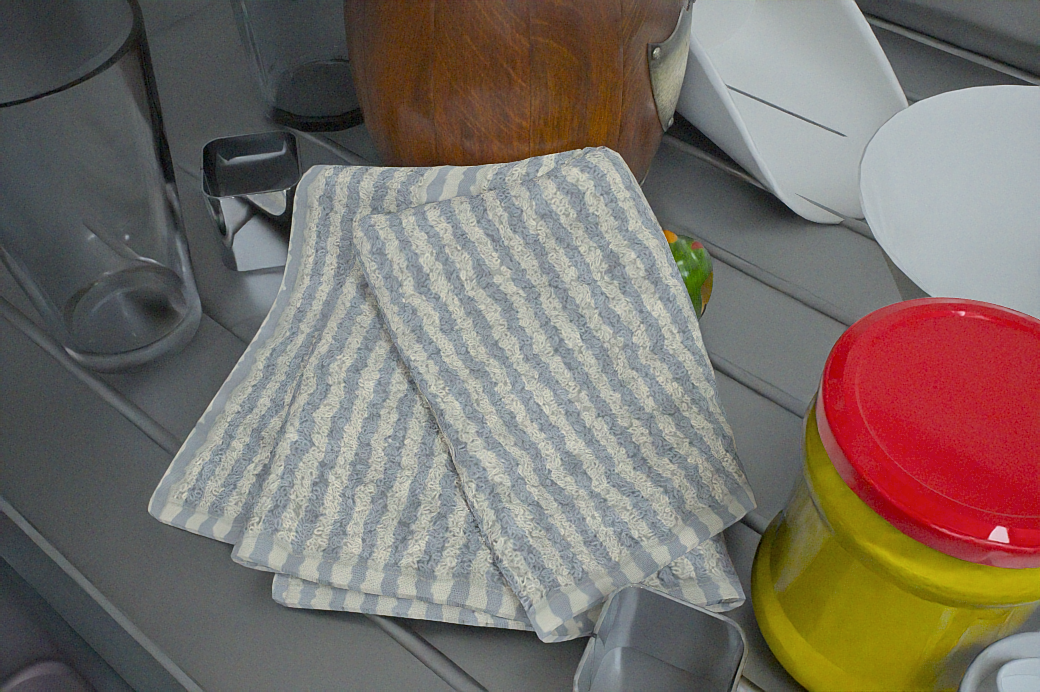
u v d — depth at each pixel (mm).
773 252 486
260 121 557
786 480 400
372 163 529
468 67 398
